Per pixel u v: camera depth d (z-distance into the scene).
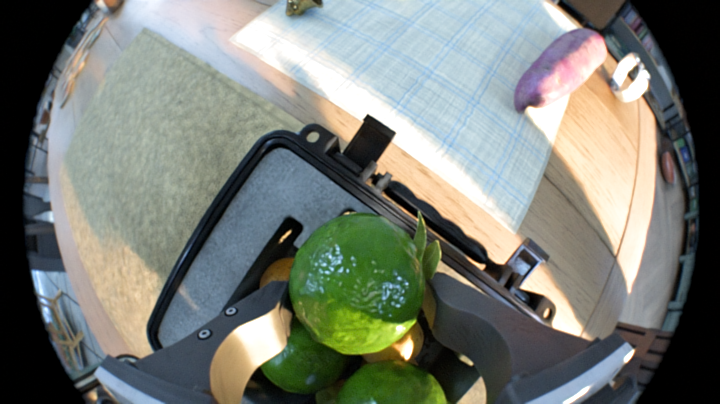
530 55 0.206
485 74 0.201
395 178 0.189
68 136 0.222
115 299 0.174
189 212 0.186
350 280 0.071
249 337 0.071
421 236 0.096
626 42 0.888
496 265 0.120
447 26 0.212
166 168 0.193
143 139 0.200
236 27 0.222
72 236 0.192
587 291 0.168
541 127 0.192
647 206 0.176
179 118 0.201
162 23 0.239
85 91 0.236
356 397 0.085
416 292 0.076
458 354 0.108
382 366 0.100
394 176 0.189
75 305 0.883
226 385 0.054
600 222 0.178
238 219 0.114
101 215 0.189
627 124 0.194
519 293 0.114
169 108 0.204
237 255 0.112
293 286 0.080
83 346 0.828
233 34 0.221
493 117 0.194
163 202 0.188
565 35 0.162
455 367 0.128
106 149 0.202
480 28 0.212
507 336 0.057
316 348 0.110
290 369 0.101
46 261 0.502
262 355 0.076
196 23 0.230
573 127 0.193
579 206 0.181
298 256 0.085
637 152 0.189
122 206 0.189
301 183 0.116
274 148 0.121
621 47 0.885
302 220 0.114
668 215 0.865
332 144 0.117
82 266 0.185
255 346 0.074
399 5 0.218
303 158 0.119
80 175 0.200
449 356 0.142
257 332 0.074
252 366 0.072
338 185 0.121
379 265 0.073
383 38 0.210
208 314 0.108
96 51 0.260
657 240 0.850
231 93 0.202
